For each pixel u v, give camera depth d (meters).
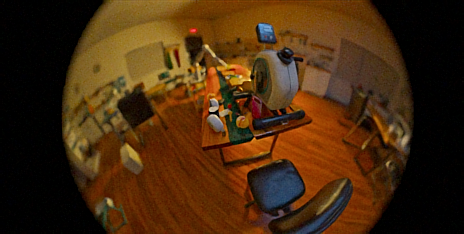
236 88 0.955
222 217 0.630
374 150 0.685
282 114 0.568
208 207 0.708
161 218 0.486
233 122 0.622
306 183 0.815
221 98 0.890
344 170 0.756
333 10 0.864
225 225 0.560
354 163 0.755
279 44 2.763
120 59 1.424
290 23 2.066
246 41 3.402
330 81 2.278
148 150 1.221
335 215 0.114
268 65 0.452
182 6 1.547
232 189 0.879
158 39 2.250
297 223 0.160
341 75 1.944
